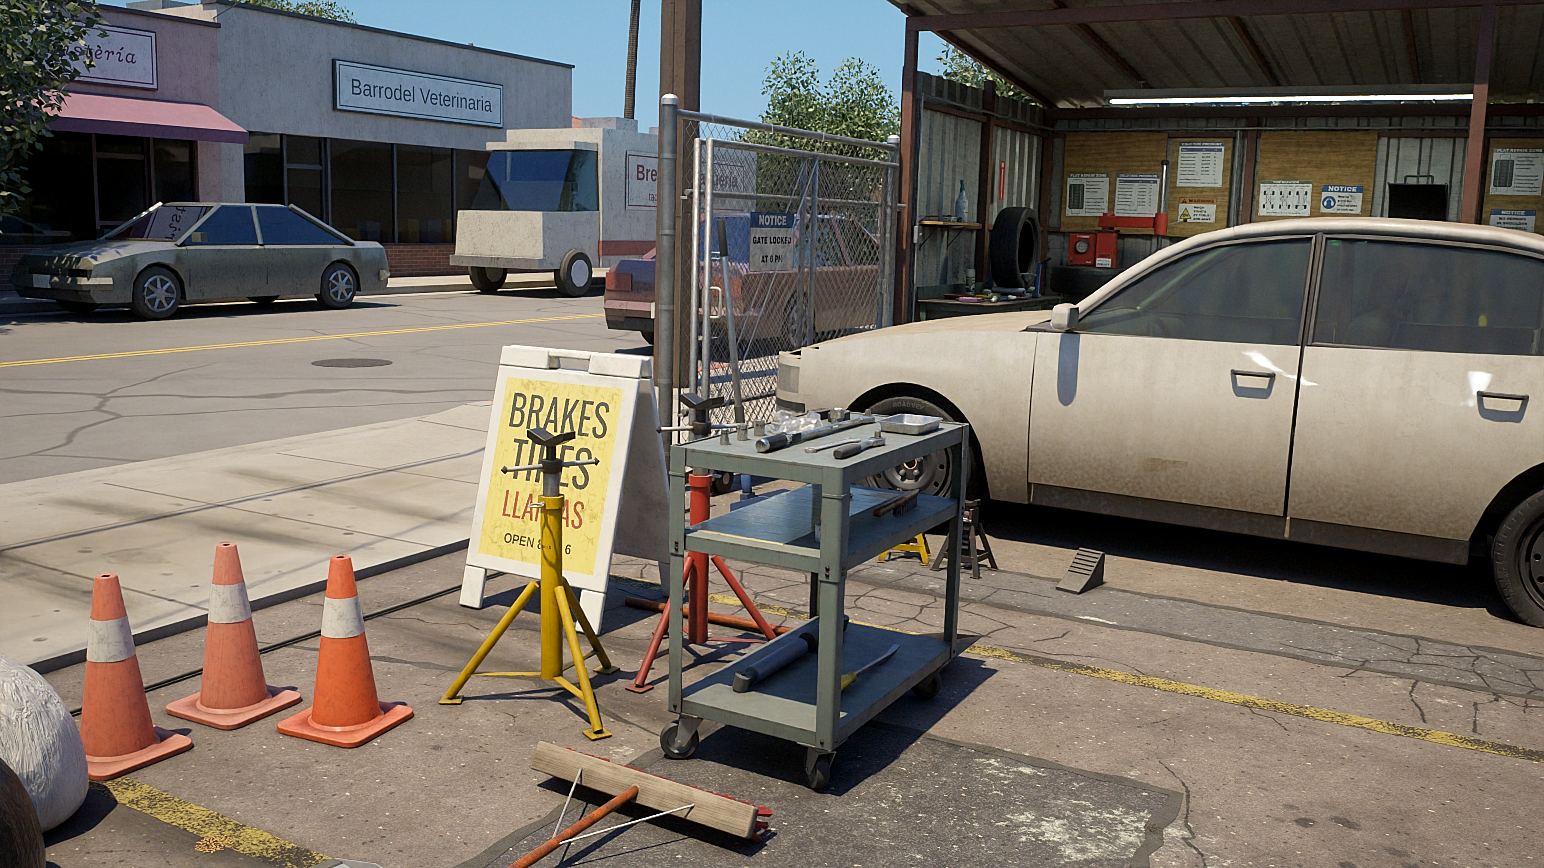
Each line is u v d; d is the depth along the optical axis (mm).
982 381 5338
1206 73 9223
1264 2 7050
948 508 3444
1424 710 3614
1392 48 8111
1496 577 4484
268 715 3359
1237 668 3941
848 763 3174
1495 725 3508
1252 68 9039
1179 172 10314
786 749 3250
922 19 8062
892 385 5890
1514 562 4450
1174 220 10384
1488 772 3191
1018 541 5500
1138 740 3361
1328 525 4802
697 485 3747
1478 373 4436
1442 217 9286
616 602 4466
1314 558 5330
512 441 4348
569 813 2863
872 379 5591
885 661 3433
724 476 6290
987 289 9694
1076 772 3149
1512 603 4462
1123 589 4795
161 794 2883
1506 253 4503
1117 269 9807
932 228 8863
